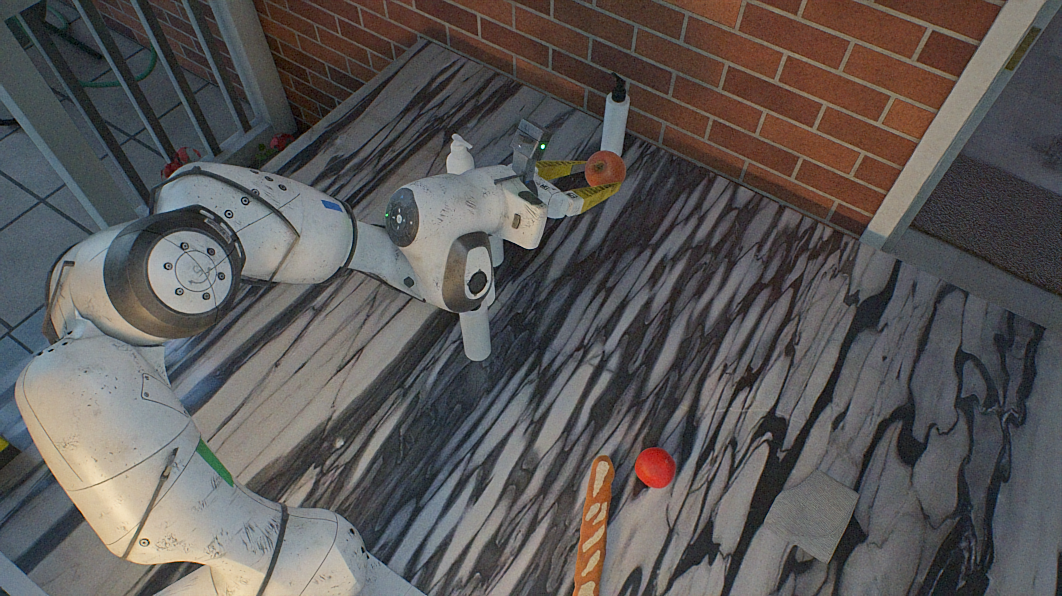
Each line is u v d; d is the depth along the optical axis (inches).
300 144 60.05
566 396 47.89
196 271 22.72
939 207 96.84
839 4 46.91
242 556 25.12
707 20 53.20
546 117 62.52
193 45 102.38
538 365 49.12
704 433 46.67
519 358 49.39
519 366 49.05
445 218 34.18
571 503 43.94
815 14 48.28
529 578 41.48
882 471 45.53
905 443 46.61
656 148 60.76
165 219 22.88
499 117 62.38
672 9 54.21
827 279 53.67
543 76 67.04
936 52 45.61
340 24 79.12
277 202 27.66
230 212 26.30
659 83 59.91
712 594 41.24
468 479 44.62
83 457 22.49
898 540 43.17
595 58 61.91
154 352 25.03
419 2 69.42
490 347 49.16
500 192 36.45
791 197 60.60
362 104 62.88
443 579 41.34
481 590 41.06
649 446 46.09
